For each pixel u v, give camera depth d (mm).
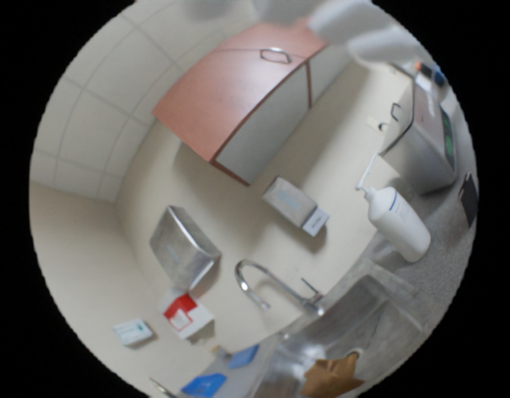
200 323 504
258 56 400
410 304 88
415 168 200
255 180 653
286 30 405
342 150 548
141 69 613
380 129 481
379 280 242
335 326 321
